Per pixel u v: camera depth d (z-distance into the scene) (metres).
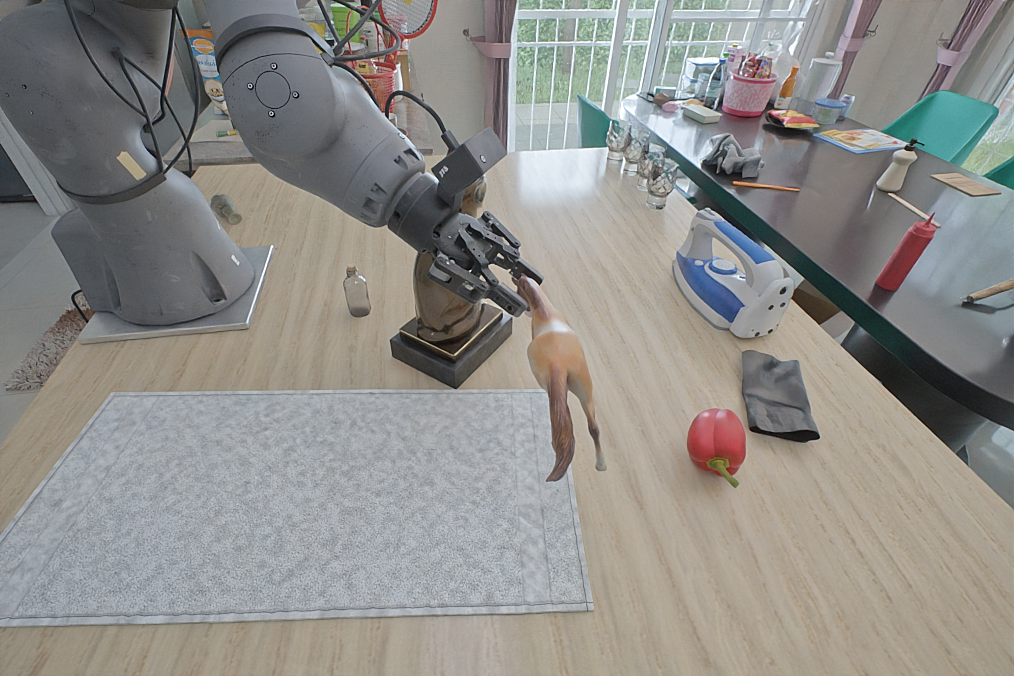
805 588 0.544
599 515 0.605
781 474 0.656
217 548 0.560
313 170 0.477
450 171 0.454
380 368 0.792
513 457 0.663
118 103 0.661
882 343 1.188
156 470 0.636
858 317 1.246
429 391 0.751
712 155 1.856
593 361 0.815
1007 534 0.598
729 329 0.882
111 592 0.522
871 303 1.219
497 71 2.830
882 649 0.500
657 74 3.156
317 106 0.432
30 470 0.636
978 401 1.018
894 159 1.683
